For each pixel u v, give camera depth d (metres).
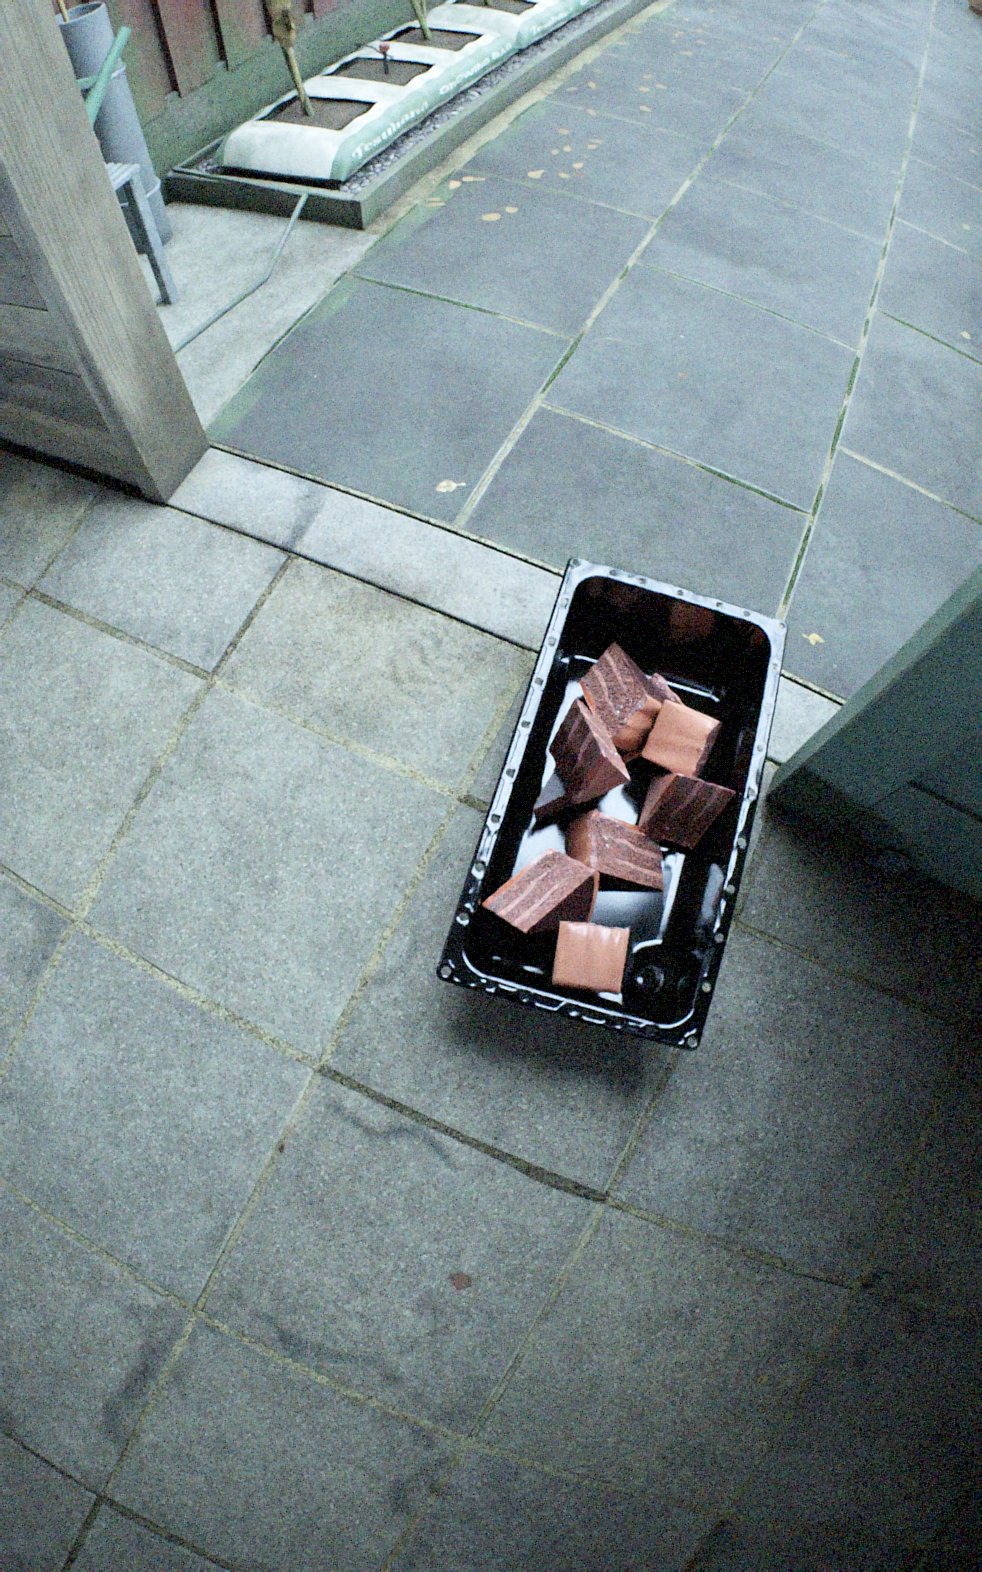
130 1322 0.759
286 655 1.028
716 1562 0.655
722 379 1.192
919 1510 0.659
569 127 1.473
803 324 1.251
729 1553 0.659
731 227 1.346
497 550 1.084
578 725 0.819
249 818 0.960
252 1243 0.803
